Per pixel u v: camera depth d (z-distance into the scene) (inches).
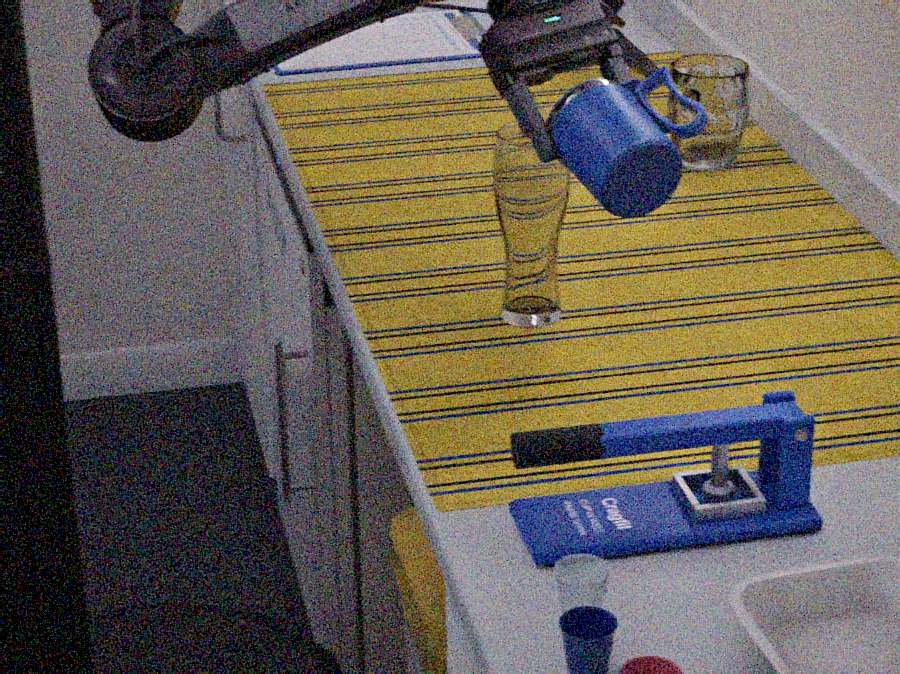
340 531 106.98
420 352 75.83
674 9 108.81
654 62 101.90
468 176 92.34
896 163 84.13
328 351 102.28
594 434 61.98
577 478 67.04
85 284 146.59
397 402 72.17
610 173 66.22
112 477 138.93
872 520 64.40
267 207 116.59
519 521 63.58
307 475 110.53
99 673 100.44
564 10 70.37
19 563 88.43
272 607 123.99
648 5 113.38
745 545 63.14
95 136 142.00
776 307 79.00
